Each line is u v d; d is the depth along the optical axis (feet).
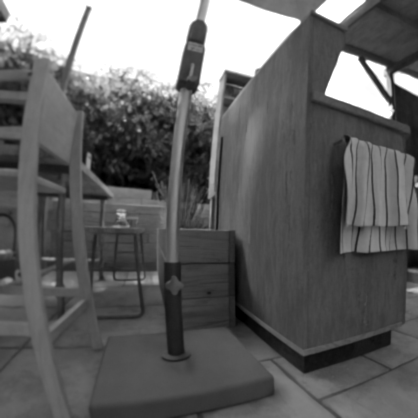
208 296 3.725
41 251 5.781
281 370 2.699
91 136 12.527
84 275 2.482
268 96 3.534
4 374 1.522
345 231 2.789
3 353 1.837
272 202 3.193
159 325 3.673
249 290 3.724
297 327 2.598
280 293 2.924
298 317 2.589
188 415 1.744
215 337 2.952
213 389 1.874
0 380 1.422
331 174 2.795
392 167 3.036
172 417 1.655
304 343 2.509
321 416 1.894
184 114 2.486
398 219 2.898
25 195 1.375
